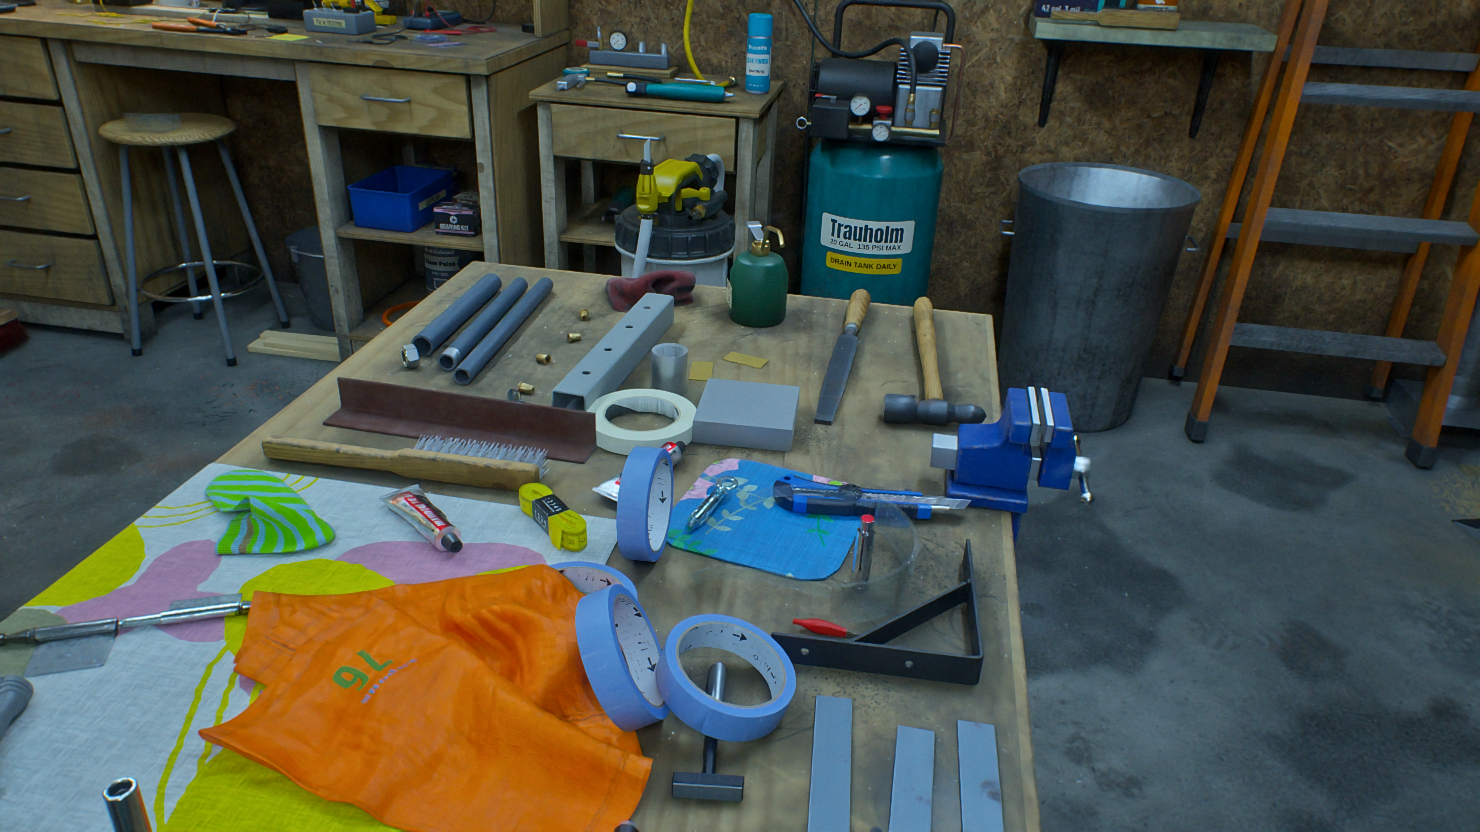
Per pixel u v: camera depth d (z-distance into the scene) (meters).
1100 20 2.541
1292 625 2.125
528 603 0.774
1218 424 2.917
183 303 3.384
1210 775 1.755
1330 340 2.689
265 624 0.774
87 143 2.818
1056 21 2.600
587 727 0.696
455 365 1.182
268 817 0.627
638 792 0.642
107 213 2.913
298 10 2.749
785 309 1.355
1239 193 2.894
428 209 2.871
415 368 1.188
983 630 0.811
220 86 3.291
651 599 0.828
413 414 1.073
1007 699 0.744
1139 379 2.838
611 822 0.631
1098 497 2.539
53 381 2.858
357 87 2.585
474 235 2.797
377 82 2.570
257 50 2.576
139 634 0.767
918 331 1.292
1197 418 2.785
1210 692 1.936
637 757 0.648
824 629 0.793
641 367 1.215
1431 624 2.150
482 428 1.060
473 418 1.059
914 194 2.635
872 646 0.751
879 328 1.352
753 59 2.725
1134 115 2.852
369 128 2.628
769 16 2.686
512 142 2.718
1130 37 2.552
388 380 1.157
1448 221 2.594
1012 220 3.039
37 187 2.885
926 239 2.735
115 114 2.886
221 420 2.699
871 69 2.665
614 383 1.144
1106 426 2.840
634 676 0.729
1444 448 2.844
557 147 2.710
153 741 0.677
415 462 0.962
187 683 0.724
